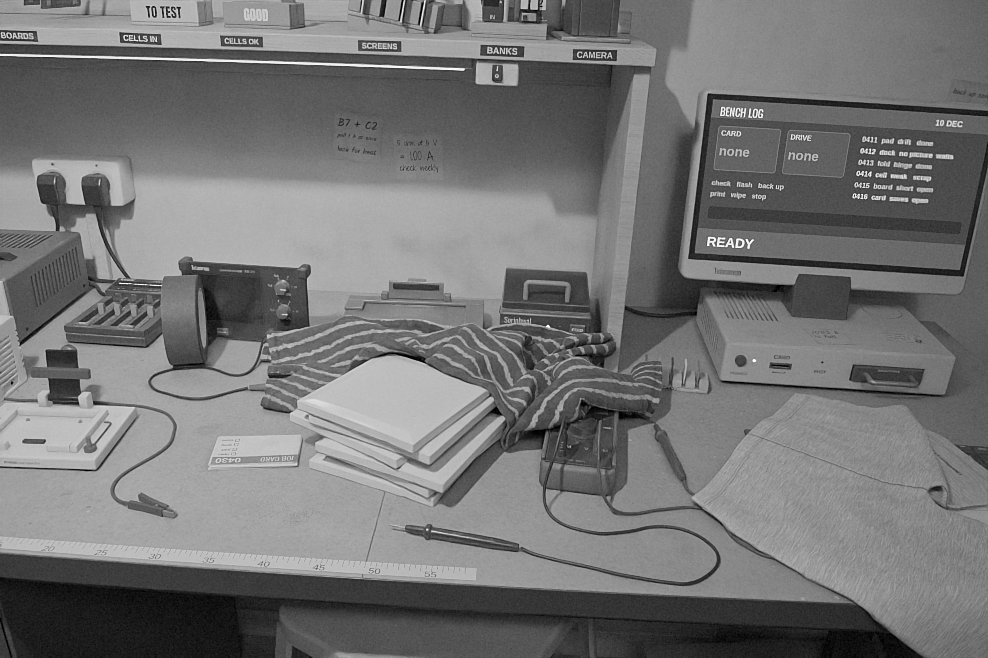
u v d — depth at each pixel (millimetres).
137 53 950
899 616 687
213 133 1251
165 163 1273
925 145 1050
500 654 798
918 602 689
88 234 1327
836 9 1140
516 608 710
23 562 714
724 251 1113
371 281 1341
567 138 1232
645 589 704
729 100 1051
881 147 1055
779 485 836
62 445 833
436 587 704
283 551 732
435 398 846
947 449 910
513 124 1227
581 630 983
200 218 1308
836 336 1070
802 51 1165
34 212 1315
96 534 742
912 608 688
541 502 816
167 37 917
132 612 1080
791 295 1130
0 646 789
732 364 1053
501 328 1073
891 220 1083
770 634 1616
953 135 1043
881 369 1035
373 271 1333
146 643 1129
